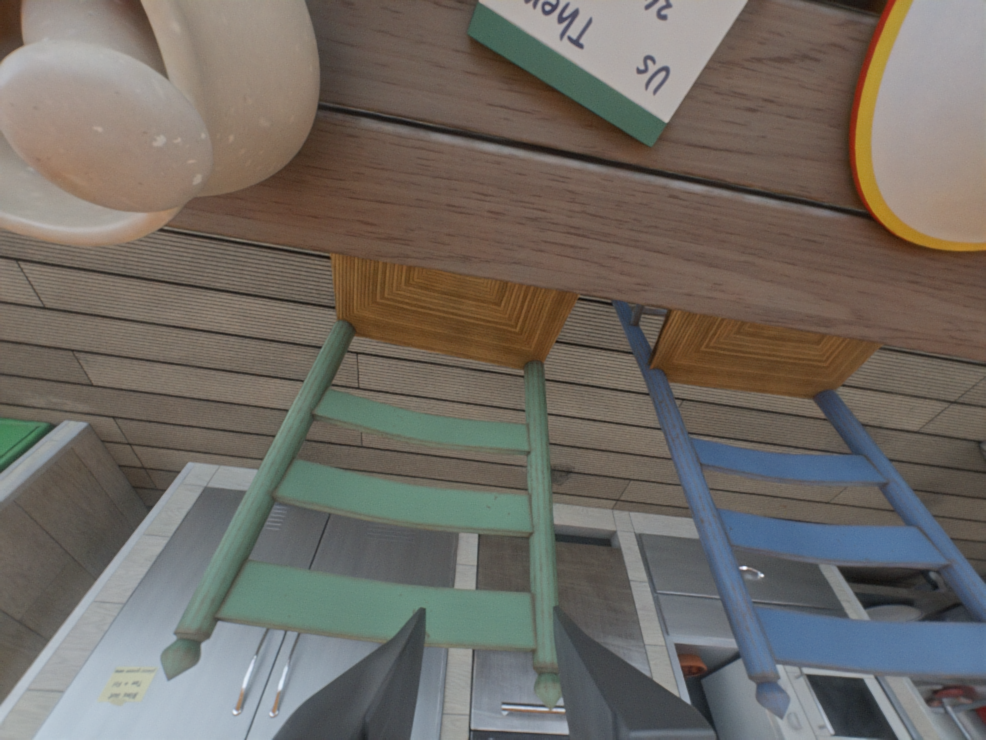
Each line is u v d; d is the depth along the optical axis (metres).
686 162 0.216
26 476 1.273
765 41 0.184
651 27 0.175
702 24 0.174
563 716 1.169
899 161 0.201
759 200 0.228
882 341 0.286
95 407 1.413
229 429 1.476
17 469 1.287
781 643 0.423
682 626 1.413
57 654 1.093
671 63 0.183
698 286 0.261
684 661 1.429
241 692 1.060
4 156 0.125
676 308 0.272
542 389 0.644
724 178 0.221
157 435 1.504
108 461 1.572
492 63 0.190
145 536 1.360
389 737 0.112
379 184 0.224
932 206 0.212
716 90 0.196
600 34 0.177
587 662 0.120
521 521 0.488
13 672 1.320
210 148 0.102
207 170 0.104
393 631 0.392
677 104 0.193
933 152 0.191
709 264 0.251
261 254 1.044
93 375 1.320
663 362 0.688
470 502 0.500
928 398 1.337
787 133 0.207
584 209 0.231
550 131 0.208
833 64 0.189
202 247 1.034
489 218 0.235
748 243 0.243
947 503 1.707
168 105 0.090
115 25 0.103
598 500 1.731
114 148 0.087
